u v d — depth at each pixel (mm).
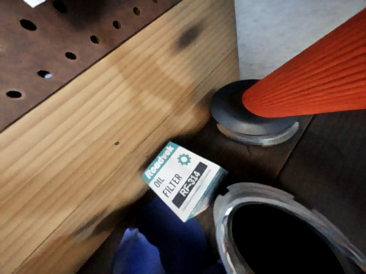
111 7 90
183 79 173
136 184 209
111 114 127
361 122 173
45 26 75
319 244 108
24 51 73
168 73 152
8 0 63
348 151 161
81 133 116
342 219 131
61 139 107
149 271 135
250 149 213
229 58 228
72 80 95
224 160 221
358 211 130
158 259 148
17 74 76
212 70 210
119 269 135
